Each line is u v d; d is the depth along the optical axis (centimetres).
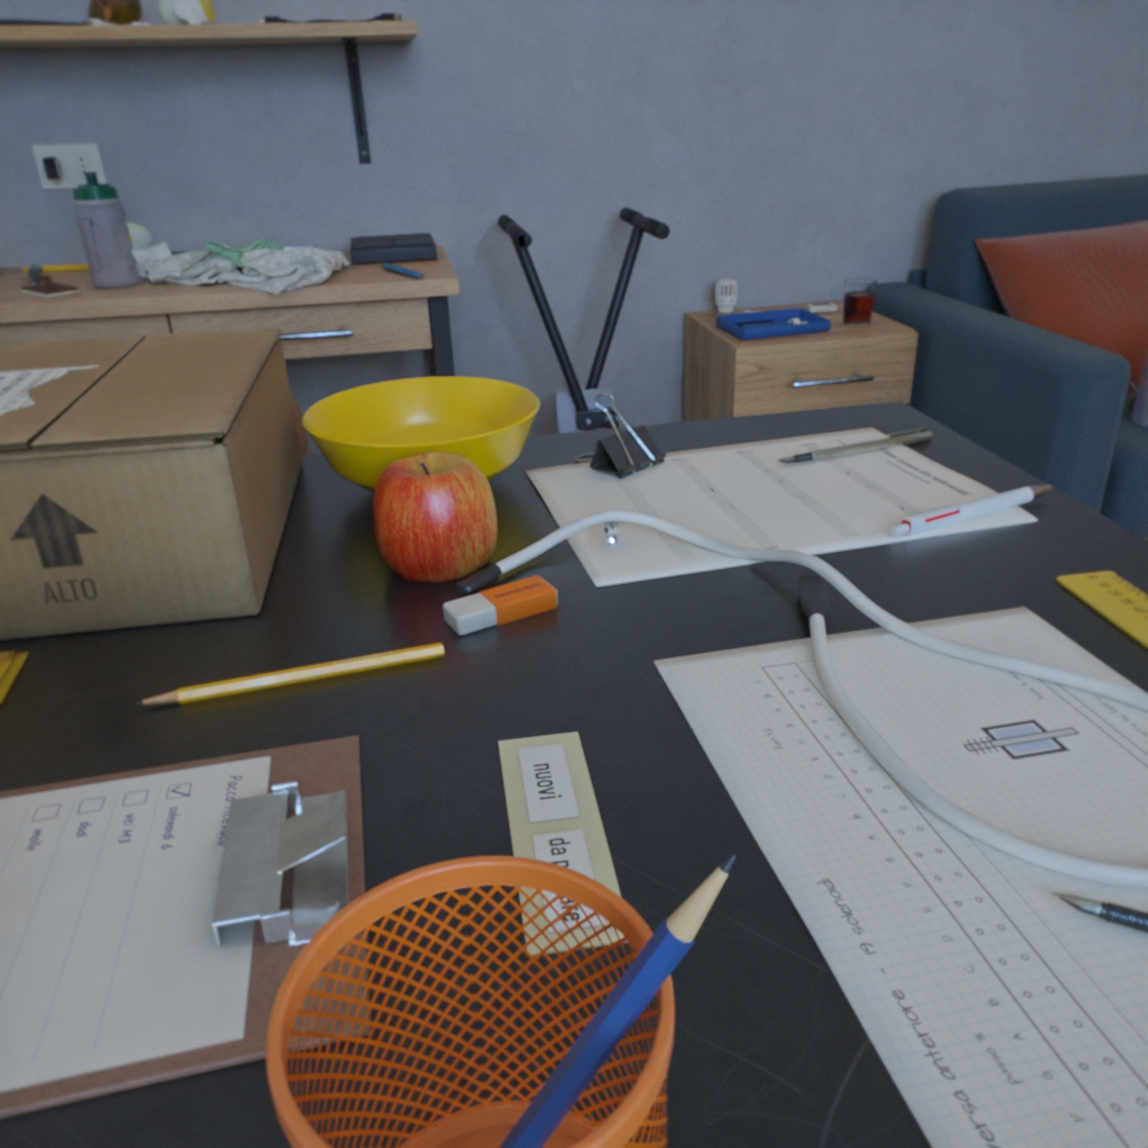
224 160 200.7
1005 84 222.5
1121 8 220.4
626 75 207.4
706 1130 28.1
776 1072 29.6
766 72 212.2
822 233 229.0
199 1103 29.5
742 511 67.9
